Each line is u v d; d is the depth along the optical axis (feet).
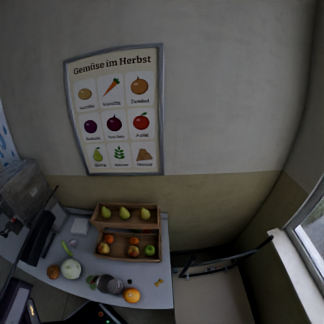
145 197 2.548
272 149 2.056
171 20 0.970
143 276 1.713
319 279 0.760
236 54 1.206
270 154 2.119
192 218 3.060
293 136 1.893
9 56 0.710
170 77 1.421
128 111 1.631
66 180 2.246
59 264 1.554
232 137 1.910
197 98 1.581
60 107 1.475
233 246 4.311
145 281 1.632
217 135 1.887
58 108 1.477
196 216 3.021
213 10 0.841
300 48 0.897
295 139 1.924
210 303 2.100
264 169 2.323
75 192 2.438
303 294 0.757
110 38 1.054
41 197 1.835
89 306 1.871
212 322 1.574
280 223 2.243
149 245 2.066
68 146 1.845
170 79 1.436
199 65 1.332
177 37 1.117
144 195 2.515
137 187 2.390
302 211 1.755
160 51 1.195
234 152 2.065
